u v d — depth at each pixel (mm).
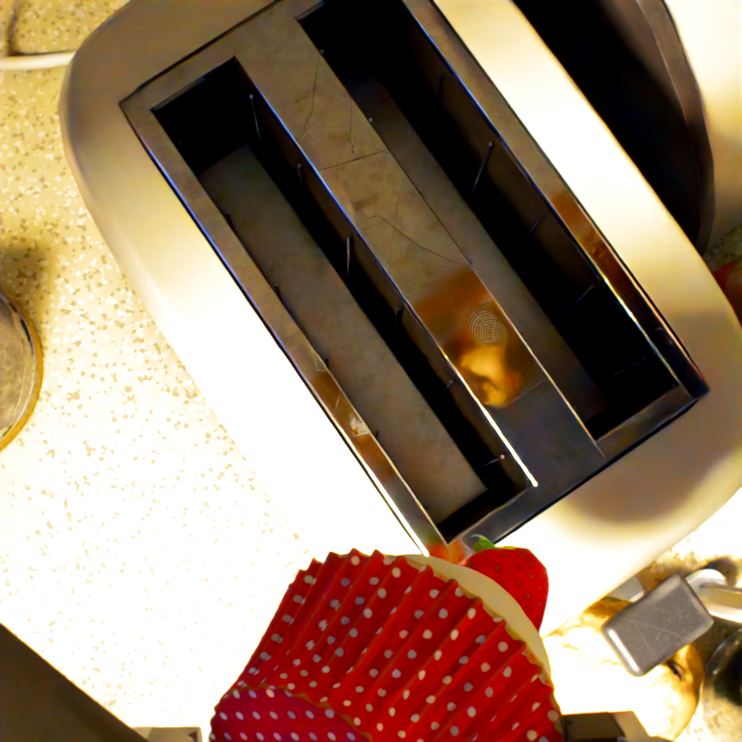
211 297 367
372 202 371
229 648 539
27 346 547
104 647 538
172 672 537
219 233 369
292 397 364
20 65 563
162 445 550
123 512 546
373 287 413
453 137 424
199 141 425
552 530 360
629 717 228
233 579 543
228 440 551
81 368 554
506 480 407
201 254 369
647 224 373
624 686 471
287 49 377
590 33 462
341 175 372
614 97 482
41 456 548
